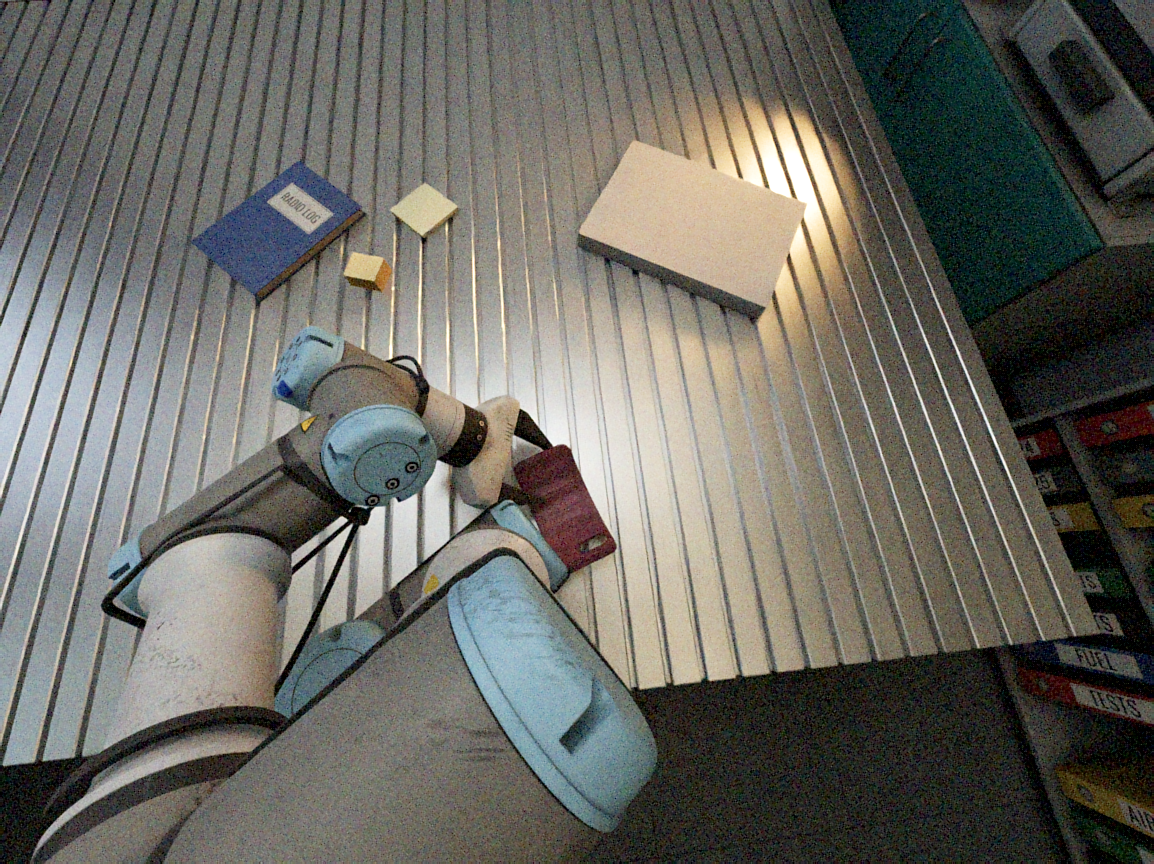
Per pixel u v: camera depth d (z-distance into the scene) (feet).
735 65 2.523
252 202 2.101
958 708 3.652
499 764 0.279
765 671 1.549
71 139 2.281
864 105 2.435
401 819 0.270
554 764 0.283
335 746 0.305
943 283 2.072
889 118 3.433
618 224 2.031
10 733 1.482
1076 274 2.471
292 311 1.978
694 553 1.671
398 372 1.130
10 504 1.695
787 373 1.914
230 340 1.928
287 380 0.937
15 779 3.415
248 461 0.803
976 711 3.647
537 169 2.259
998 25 2.763
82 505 1.697
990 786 3.485
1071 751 3.409
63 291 1.999
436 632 0.343
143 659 0.538
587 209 2.182
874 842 3.362
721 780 3.473
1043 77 2.505
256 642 0.596
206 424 1.810
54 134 2.290
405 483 0.840
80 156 2.250
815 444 1.833
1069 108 2.400
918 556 1.679
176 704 0.480
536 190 2.215
